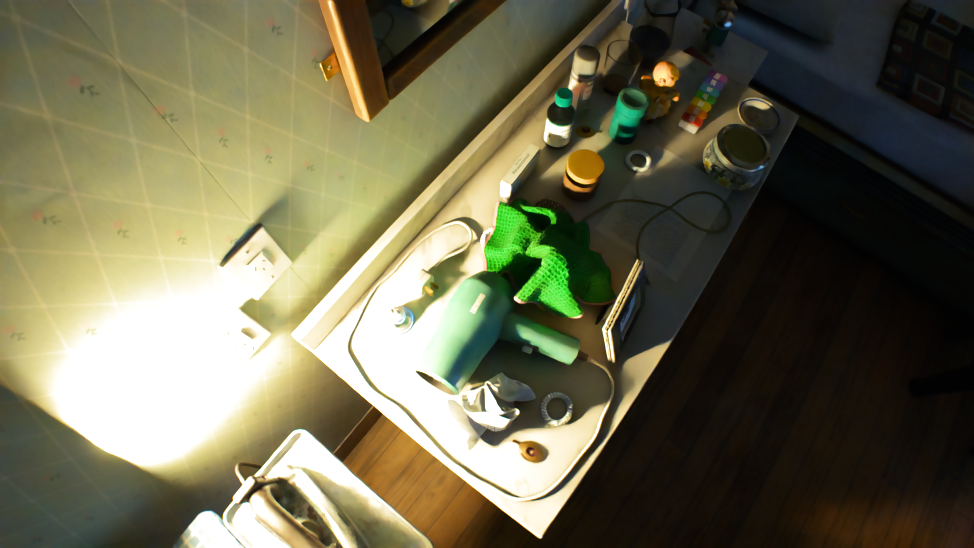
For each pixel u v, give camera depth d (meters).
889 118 1.402
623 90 0.927
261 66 0.467
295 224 0.668
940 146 1.351
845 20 1.537
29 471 0.488
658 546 1.452
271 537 0.737
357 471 1.564
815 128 1.590
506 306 0.786
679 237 0.917
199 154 0.466
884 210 1.612
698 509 1.493
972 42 1.448
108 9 0.320
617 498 1.517
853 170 1.792
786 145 1.704
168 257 0.506
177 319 0.570
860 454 1.540
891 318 1.738
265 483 0.690
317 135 0.600
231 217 0.555
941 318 1.732
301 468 0.783
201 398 0.706
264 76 0.478
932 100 1.358
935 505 1.460
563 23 1.010
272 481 0.714
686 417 1.616
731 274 1.828
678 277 0.884
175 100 0.409
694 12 1.622
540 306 0.818
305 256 0.734
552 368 0.822
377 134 0.707
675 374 1.678
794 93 1.564
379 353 0.836
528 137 1.016
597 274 0.798
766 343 1.714
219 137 0.475
